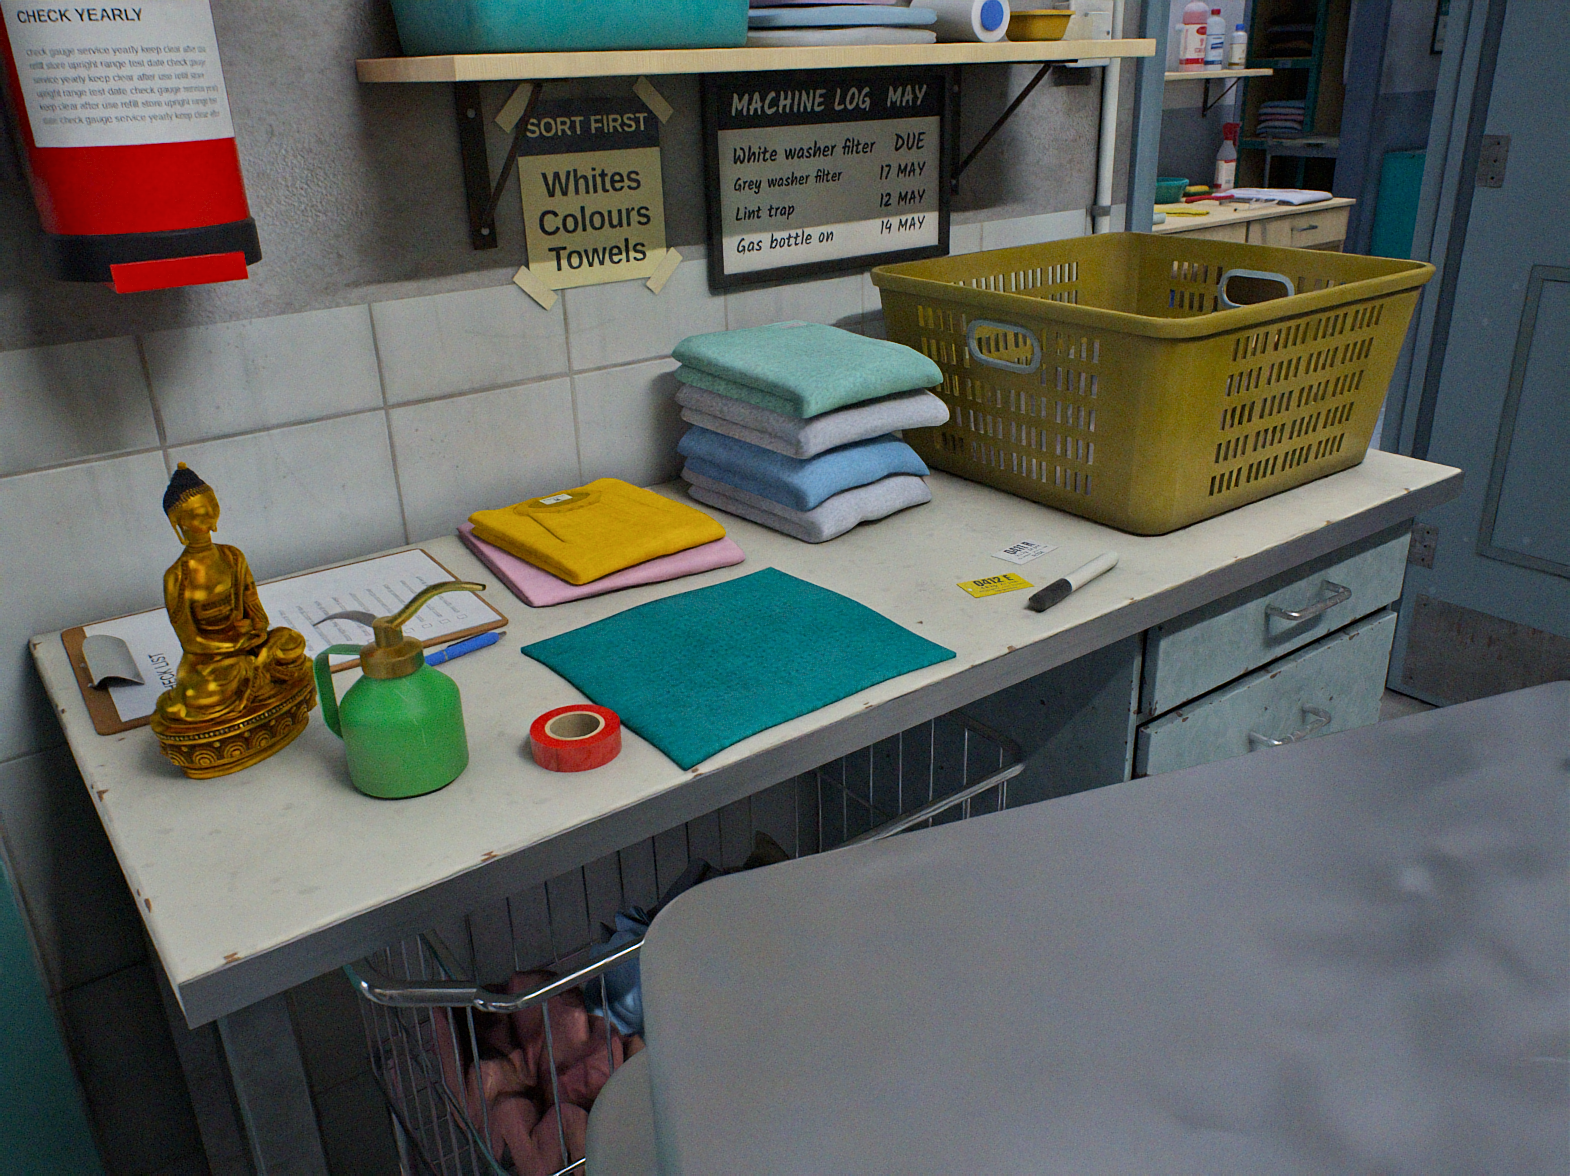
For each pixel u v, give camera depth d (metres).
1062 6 1.559
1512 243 2.283
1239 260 1.515
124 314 1.052
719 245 1.365
